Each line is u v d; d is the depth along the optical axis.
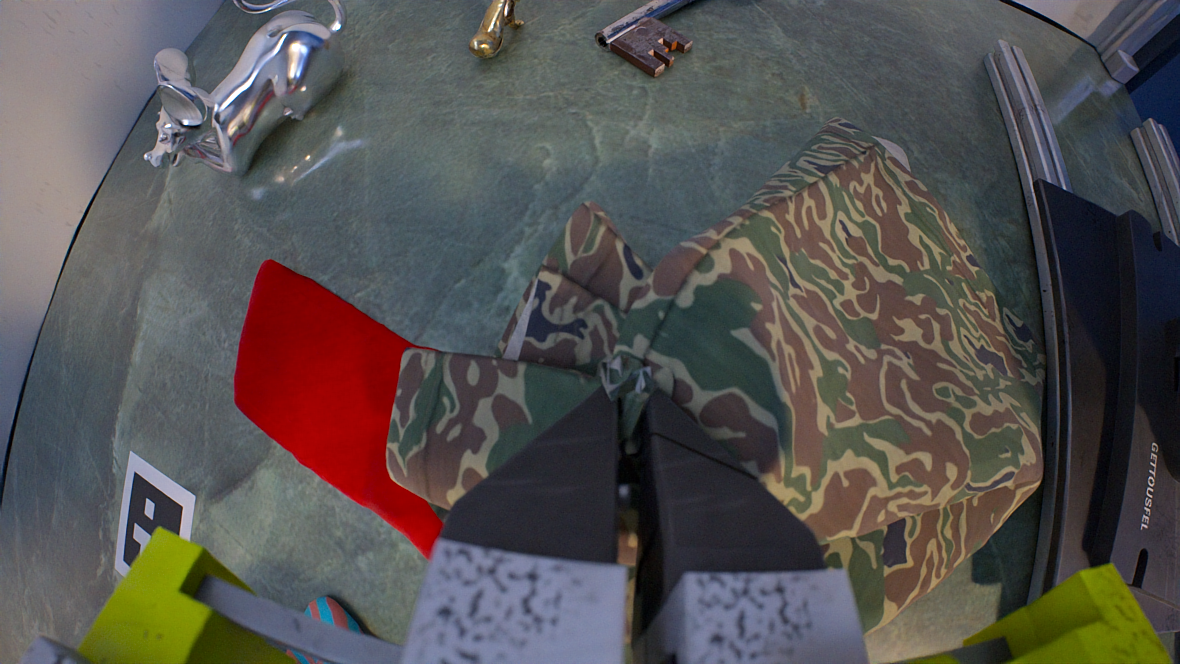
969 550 0.115
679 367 0.113
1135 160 0.160
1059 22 0.195
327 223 0.186
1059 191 0.132
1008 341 0.139
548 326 0.130
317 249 0.182
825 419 0.115
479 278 0.170
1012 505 0.114
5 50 0.126
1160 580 0.079
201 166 0.214
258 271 0.170
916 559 0.115
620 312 0.119
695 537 0.061
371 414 0.157
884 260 0.146
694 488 0.072
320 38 0.176
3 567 0.153
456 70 0.204
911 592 0.112
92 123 0.212
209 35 0.271
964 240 0.157
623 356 0.112
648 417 0.097
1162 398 0.096
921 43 0.190
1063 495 0.104
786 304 0.120
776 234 0.128
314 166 0.197
